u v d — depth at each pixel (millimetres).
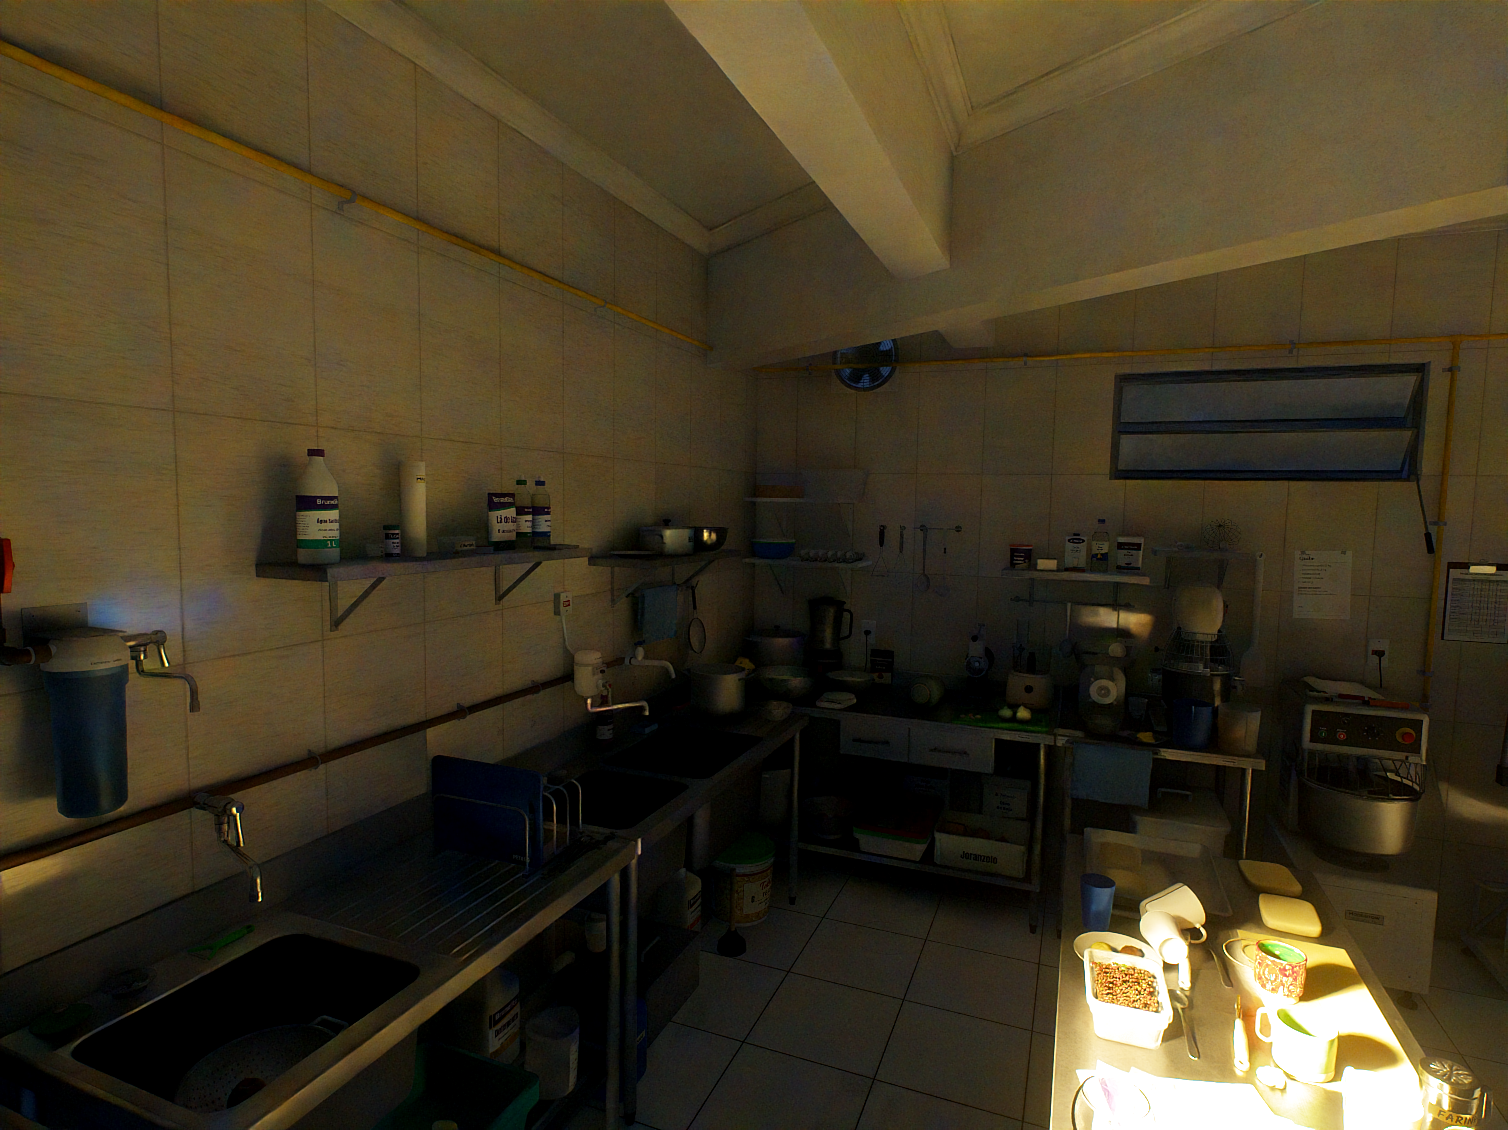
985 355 4012
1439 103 1666
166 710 1643
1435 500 3387
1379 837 2983
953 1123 2398
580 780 2784
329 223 1937
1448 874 3460
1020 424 3974
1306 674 3602
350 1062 1367
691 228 3569
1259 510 3624
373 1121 1521
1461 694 3400
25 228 1390
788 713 3537
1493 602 3336
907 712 3680
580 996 2779
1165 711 3615
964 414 4069
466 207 2353
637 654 3192
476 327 2414
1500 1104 2516
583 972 2770
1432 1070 1228
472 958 1665
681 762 3431
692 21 1334
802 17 1317
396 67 2098
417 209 2185
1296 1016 1406
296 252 1861
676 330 3568
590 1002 2765
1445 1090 1201
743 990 3033
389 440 2134
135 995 1519
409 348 2182
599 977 2744
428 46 2150
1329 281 3469
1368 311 3426
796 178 3077
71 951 1489
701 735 3392
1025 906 3709
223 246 1706
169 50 1589
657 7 2026
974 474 4071
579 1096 2168
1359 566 3501
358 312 2026
